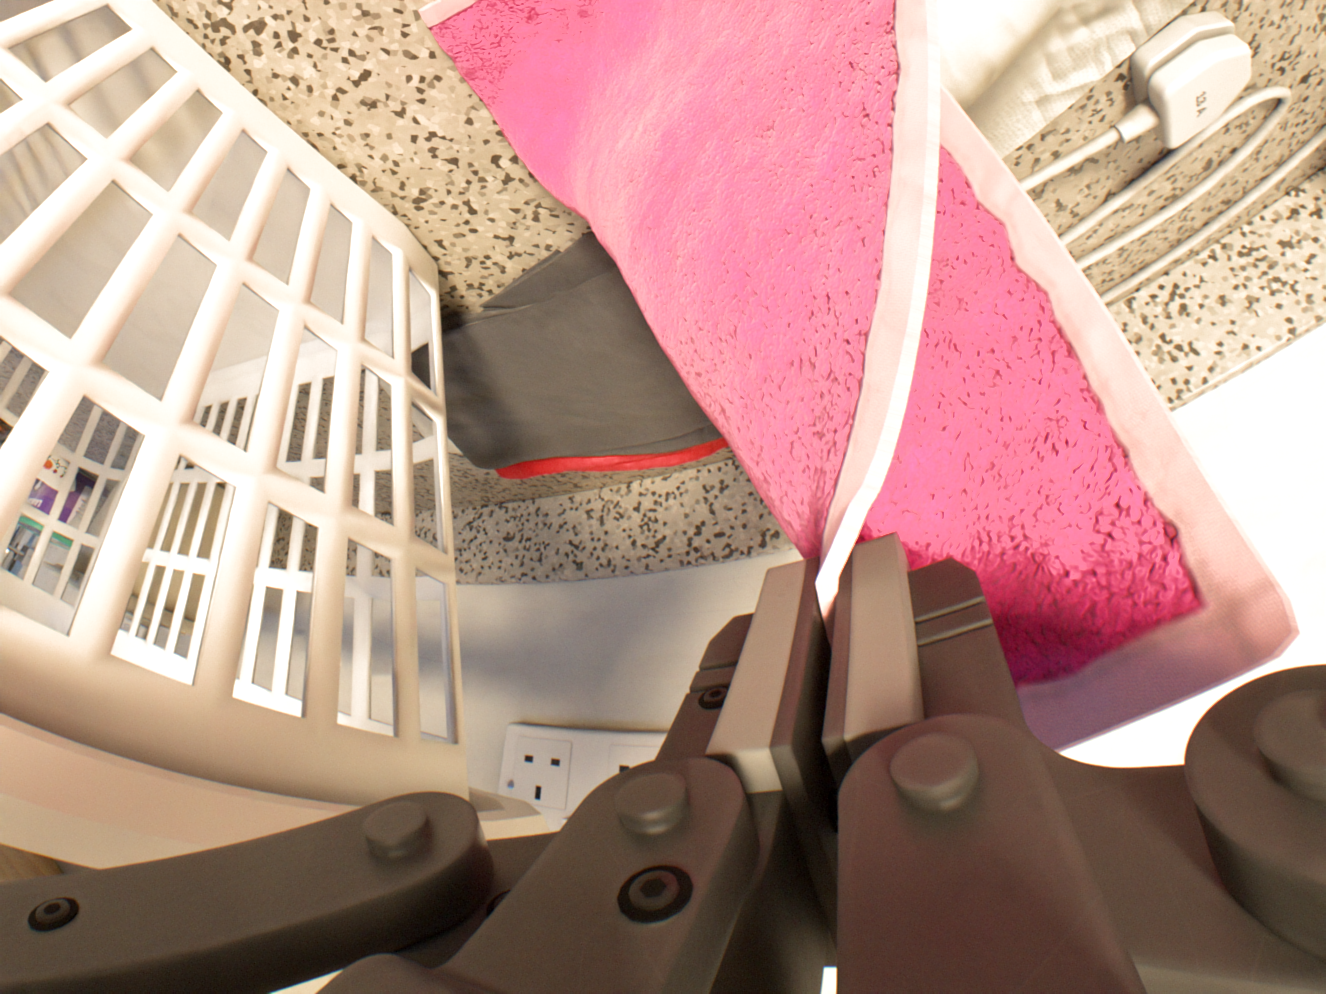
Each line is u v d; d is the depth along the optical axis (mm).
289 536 557
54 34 249
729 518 309
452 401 295
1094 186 191
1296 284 140
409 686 108
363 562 205
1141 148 177
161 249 157
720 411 80
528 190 242
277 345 165
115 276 140
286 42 227
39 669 65
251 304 326
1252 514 106
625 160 145
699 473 350
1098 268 212
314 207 220
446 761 98
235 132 214
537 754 244
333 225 272
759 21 117
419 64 221
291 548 234
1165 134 150
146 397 124
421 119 233
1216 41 134
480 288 280
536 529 396
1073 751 95
